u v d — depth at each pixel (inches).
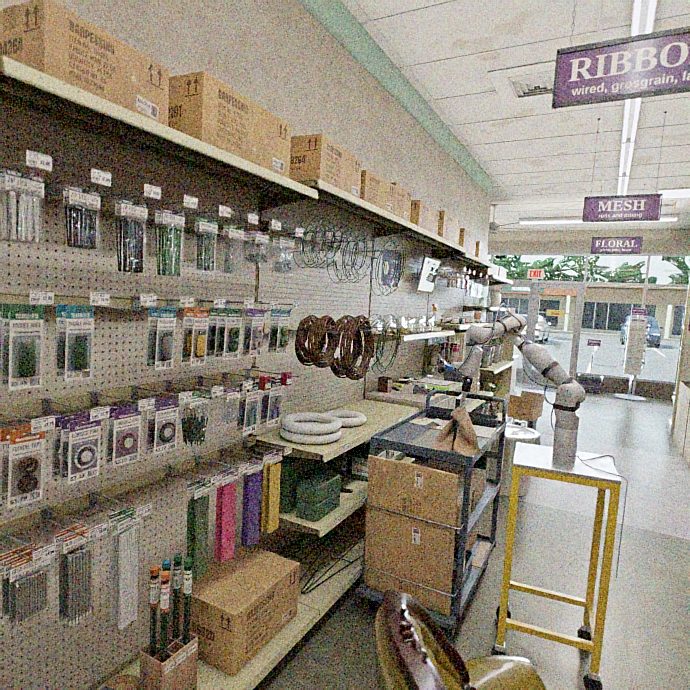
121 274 63.33
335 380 117.60
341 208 103.35
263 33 86.69
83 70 45.37
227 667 69.76
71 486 60.05
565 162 215.14
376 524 88.56
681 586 110.82
